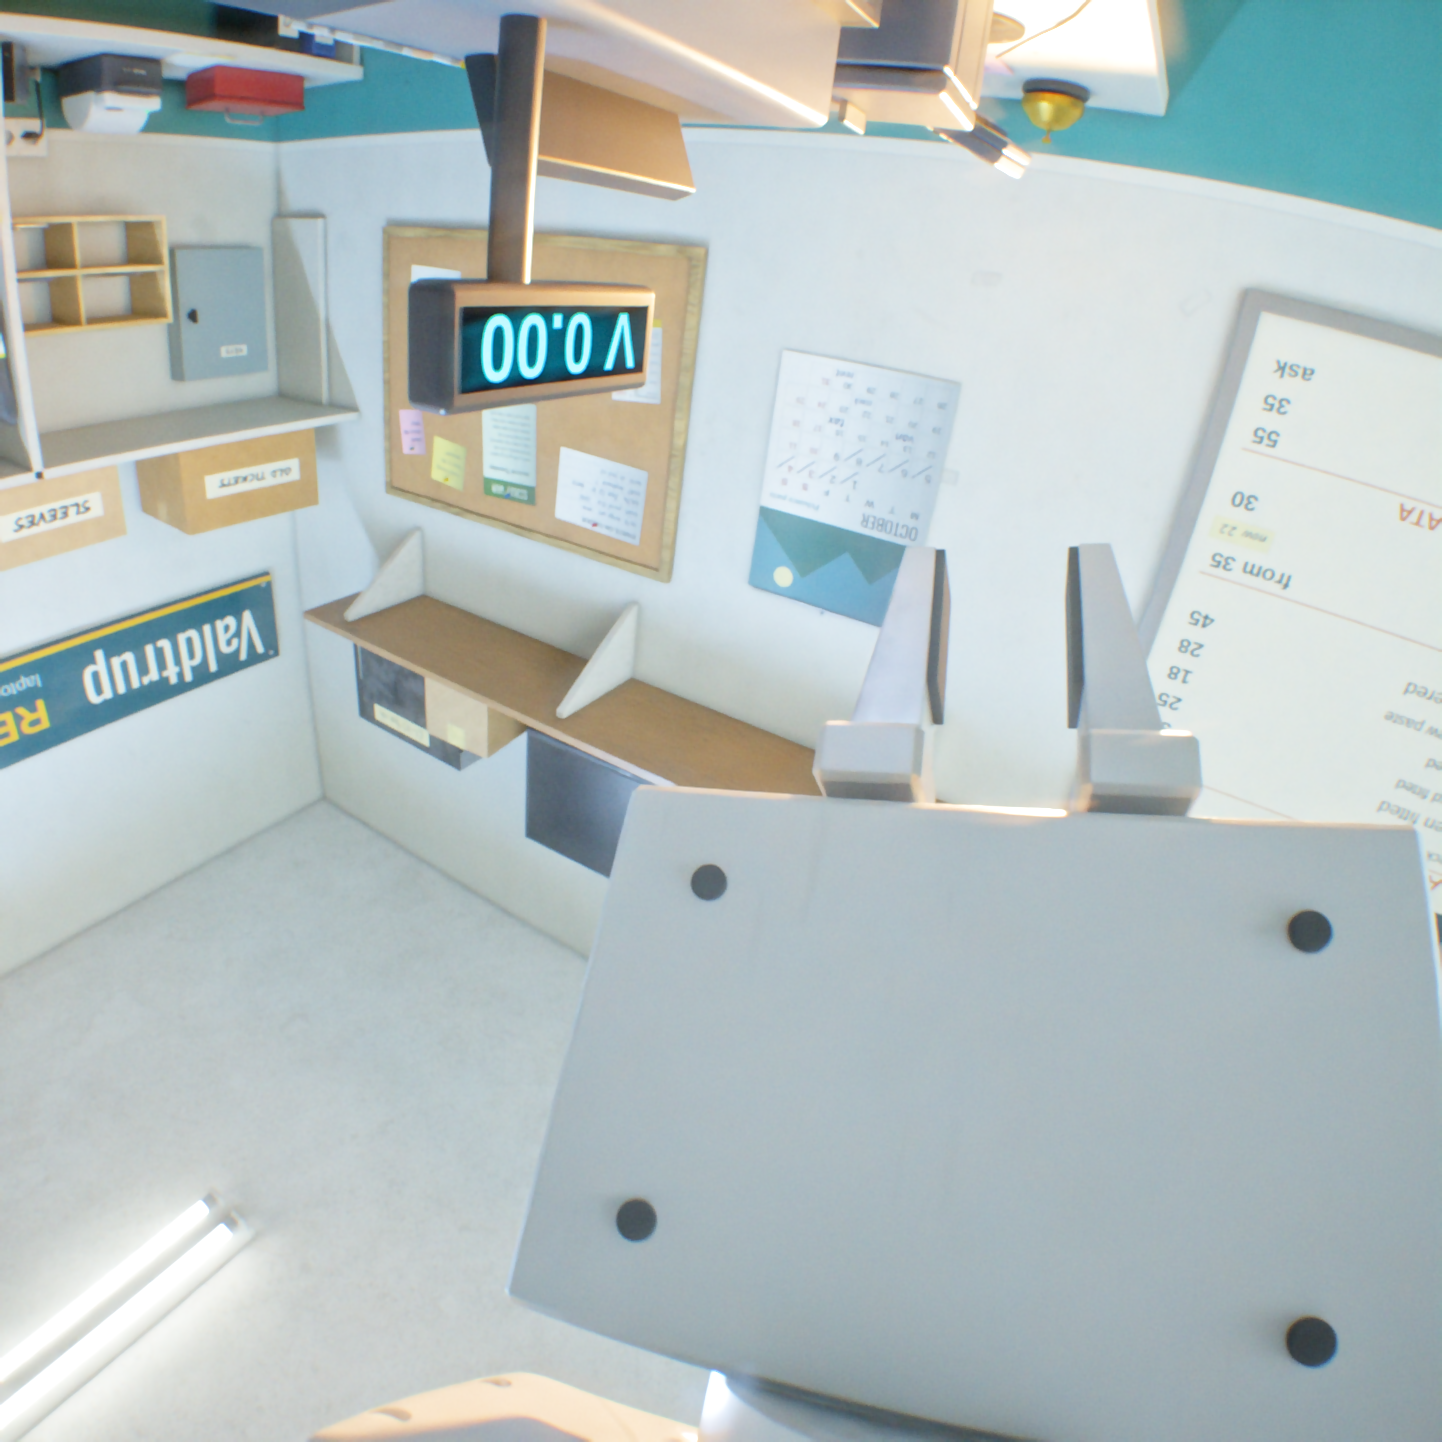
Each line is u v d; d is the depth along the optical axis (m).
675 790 0.149
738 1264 0.105
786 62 0.475
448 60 0.534
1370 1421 0.070
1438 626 0.947
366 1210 1.513
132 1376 1.145
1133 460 1.110
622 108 0.502
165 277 1.530
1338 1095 0.091
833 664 1.492
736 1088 0.119
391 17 0.337
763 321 1.332
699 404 1.450
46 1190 1.402
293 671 2.403
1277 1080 0.094
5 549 1.350
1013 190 1.062
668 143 0.545
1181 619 1.140
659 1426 0.130
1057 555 1.216
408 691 1.995
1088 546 0.157
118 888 2.086
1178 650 1.157
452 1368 1.272
